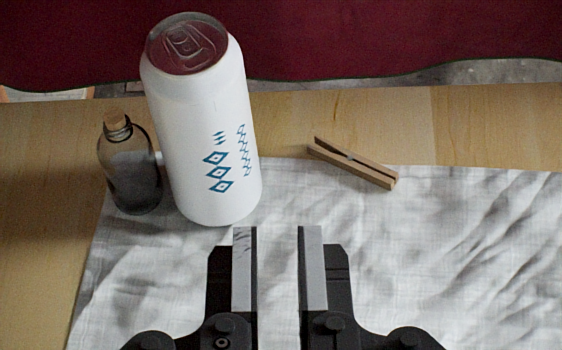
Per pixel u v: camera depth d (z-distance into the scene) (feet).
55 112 2.963
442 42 2.869
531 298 2.544
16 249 2.732
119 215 2.760
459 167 2.761
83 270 2.684
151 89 2.320
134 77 2.986
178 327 2.575
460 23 2.820
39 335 2.594
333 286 0.982
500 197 2.703
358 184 2.756
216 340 0.905
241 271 0.979
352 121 2.869
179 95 2.294
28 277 2.684
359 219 2.699
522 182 2.722
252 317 0.942
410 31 2.796
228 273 0.997
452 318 2.533
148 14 2.786
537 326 2.504
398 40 2.817
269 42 2.827
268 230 2.703
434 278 2.594
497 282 2.575
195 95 2.292
